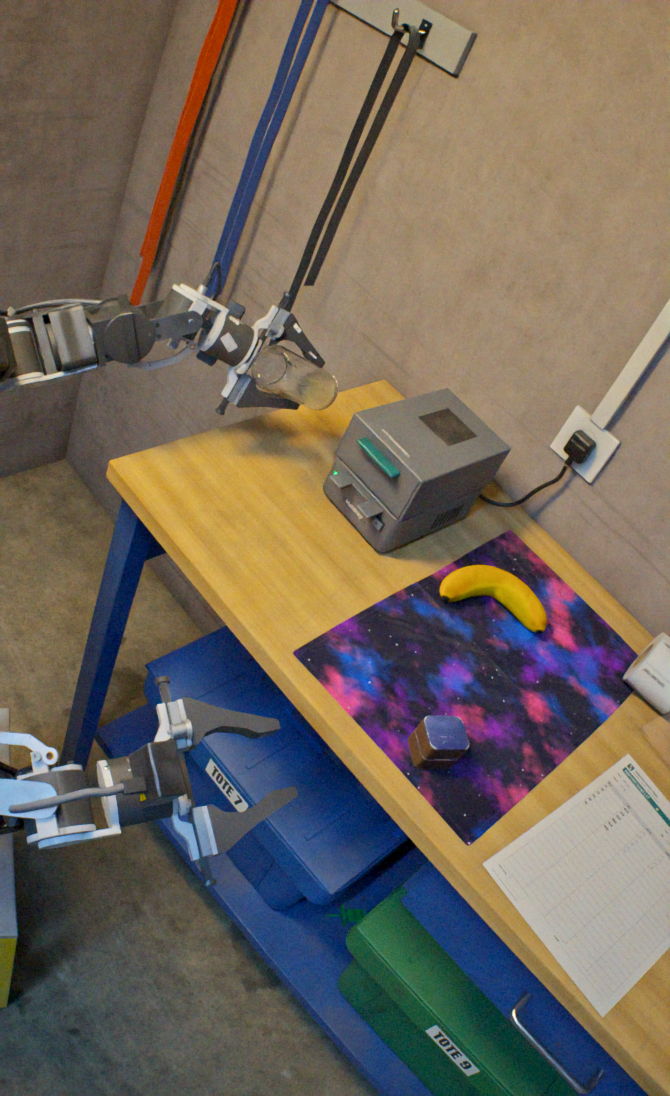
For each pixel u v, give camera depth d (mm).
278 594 1062
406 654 1067
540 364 1275
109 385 2102
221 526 1106
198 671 1486
